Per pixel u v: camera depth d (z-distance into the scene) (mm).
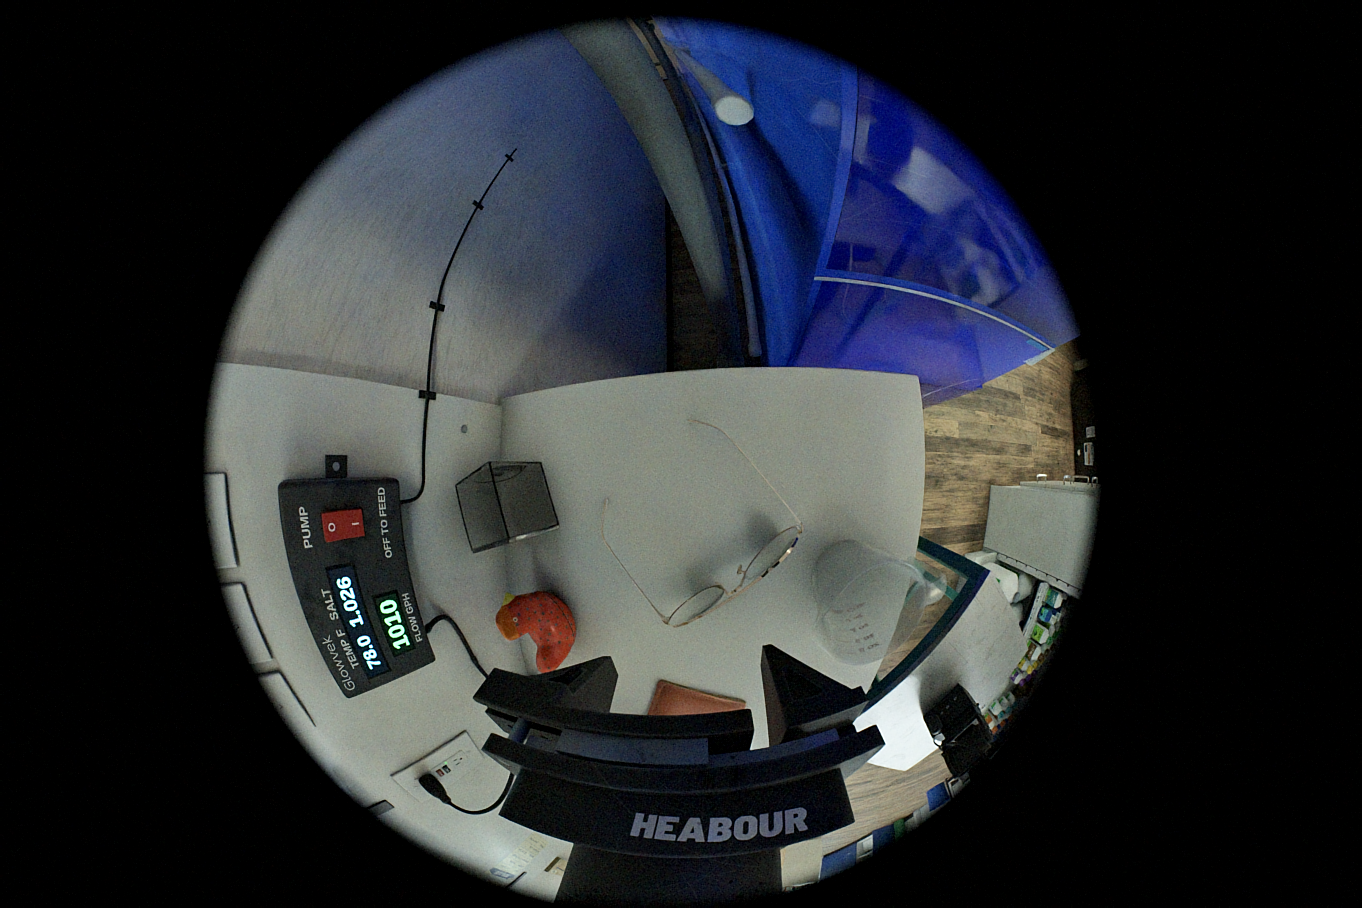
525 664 326
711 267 230
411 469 202
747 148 217
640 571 254
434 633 199
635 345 772
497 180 215
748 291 607
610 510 265
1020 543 316
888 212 71
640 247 777
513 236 292
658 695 243
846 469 189
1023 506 331
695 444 235
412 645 143
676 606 241
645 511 252
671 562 243
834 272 154
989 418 580
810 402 200
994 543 501
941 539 716
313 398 93
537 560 302
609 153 482
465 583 257
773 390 211
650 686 251
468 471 274
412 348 198
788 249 226
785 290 301
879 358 291
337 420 120
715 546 229
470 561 269
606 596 268
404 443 194
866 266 132
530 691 60
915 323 176
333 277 79
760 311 745
